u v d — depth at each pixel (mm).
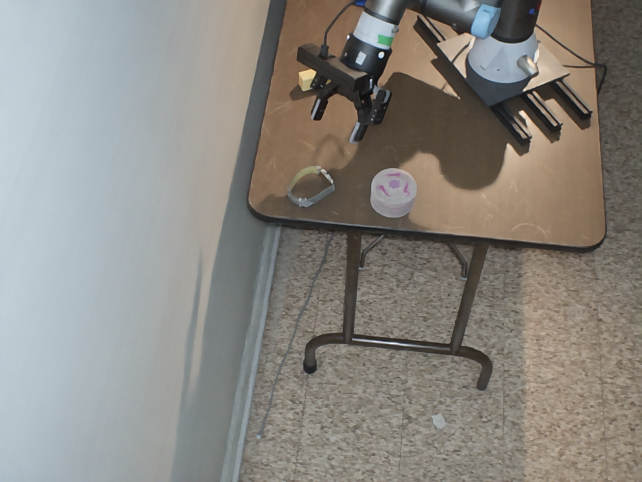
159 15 1132
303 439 2184
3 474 777
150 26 1097
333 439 2184
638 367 2294
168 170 1259
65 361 907
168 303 1339
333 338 2141
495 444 2180
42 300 828
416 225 1624
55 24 794
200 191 1492
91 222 946
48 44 782
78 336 940
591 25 1909
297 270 2447
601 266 2460
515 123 1733
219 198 1672
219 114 1591
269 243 2406
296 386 2260
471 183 1677
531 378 2276
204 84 1441
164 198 1251
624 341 2335
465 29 1556
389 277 2436
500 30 1706
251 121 1964
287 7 1928
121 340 1105
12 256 750
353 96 1562
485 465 2151
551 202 1655
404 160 1705
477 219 1632
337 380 2270
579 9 1935
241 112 1822
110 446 1102
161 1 1135
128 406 1168
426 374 2280
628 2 3035
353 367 2290
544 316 2374
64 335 897
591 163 1706
